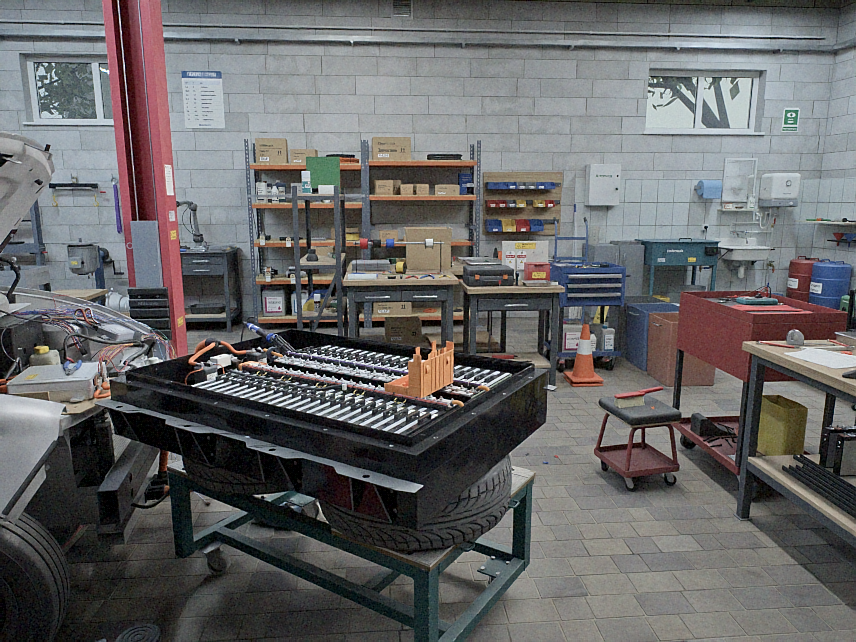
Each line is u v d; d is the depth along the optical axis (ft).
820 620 6.963
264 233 23.207
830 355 7.937
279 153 21.426
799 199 24.640
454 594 7.426
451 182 23.407
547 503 9.637
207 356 7.445
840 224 23.512
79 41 21.449
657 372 16.041
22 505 5.609
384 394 5.925
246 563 8.062
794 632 6.774
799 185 23.534
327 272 23.673
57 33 20.990
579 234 24.185
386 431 4.852
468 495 5.532
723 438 11.070
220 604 7.253
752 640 6.652
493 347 16.859
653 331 16.177
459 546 5.803
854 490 7.873
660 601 7.294
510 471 6.097
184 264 21.347
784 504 9.590
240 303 23.511
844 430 8.467
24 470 5.630
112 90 12.053
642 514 9.294
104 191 22.223
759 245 24.870
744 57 23.402
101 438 6.898
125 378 6.565
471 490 5.536
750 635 6.732
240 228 23.094
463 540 5.606
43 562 5.759
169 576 7.792
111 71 11.986
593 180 23.329
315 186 17.614
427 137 23.020
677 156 23.916
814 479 8.169
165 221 12.602
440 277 14.519
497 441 5.862
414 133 22.955
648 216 24.272
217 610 7.146
